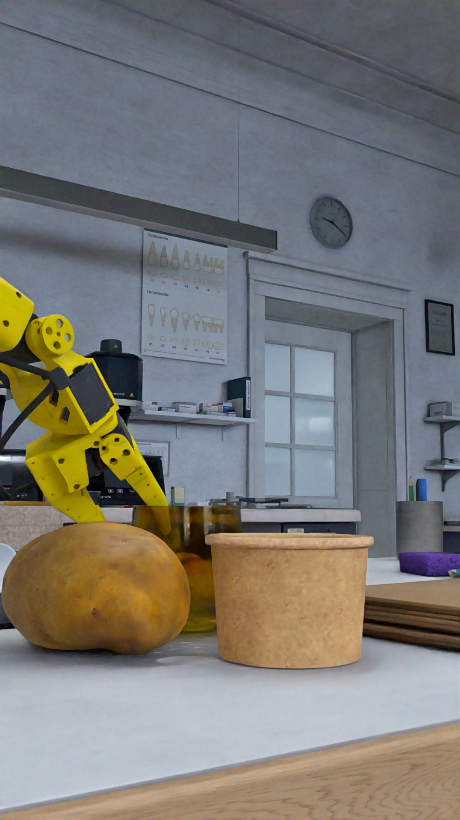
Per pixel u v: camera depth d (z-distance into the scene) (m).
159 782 0.252
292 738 0.295
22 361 0.503
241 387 4.102
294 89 4.581
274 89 4.537
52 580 0.447
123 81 4.069
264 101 4.530
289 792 0.264
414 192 5.164
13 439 3.581
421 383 5.028
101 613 0.432
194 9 3.903
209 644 0.501
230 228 3.446
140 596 0.434
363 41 4.161
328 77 4.508
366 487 5.010
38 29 3.825
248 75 4.423
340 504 5.038
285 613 0.425
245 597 0.433
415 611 0.507
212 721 0.319
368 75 4.485
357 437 5.117
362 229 4.880
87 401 0.497
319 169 4.737
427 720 0.322
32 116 3.782
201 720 0.320
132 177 4.043
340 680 0.397
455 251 5.325
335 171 4.805
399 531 1.364
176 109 4.228
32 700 0.352
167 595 0.441
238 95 4.437
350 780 0.278
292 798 0.264
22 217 3.706
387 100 4.757
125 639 0.437
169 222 3.282
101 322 3.871
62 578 0.444
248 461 4.236
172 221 3.290
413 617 0.504
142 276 4.008
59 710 0.335
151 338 3.998
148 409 3.786
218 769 0.264
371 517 4.954
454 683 0.392
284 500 3.218
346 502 5.067
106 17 3.936
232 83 4.407
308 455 4.962
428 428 5.022
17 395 0.521
